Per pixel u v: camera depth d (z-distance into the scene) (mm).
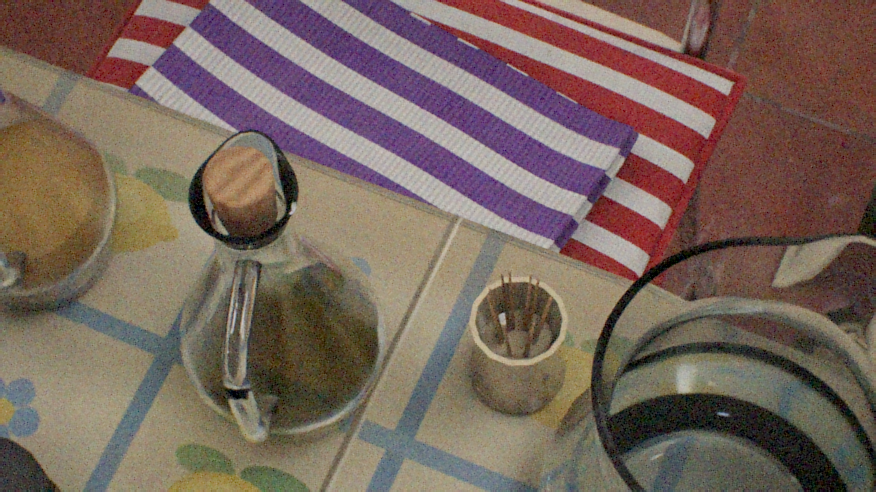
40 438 659
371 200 701
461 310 678
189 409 663
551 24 1056
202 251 693
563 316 621
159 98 1007
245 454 654
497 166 996
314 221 698
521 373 625
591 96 1027
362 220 697
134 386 668
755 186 1546
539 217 976
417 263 688
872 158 1555
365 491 646
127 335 678
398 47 1033
